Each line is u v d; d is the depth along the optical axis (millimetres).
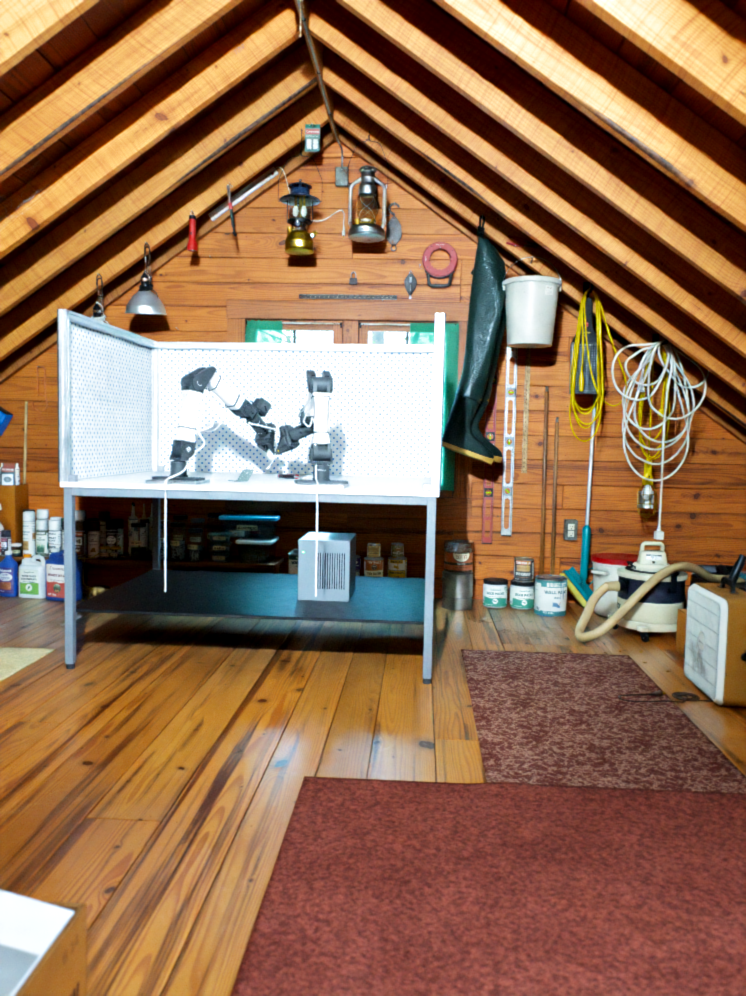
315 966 1405
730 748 2475
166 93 3350
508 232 4221
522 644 3688
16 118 2928
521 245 4207
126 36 2884
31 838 1837
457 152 3753
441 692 2962
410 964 1416
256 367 4056
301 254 4315
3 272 3915
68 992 1101
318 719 2652
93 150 3384
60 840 1831
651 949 1472
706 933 1524
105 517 4675
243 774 2208
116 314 4708
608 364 4571
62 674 3082
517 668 3275
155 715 2657
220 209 4561
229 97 3784
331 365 4029
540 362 4592
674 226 2826
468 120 3290
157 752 2348
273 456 3515
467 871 1725
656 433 4584
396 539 4713
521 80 2819
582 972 1404
